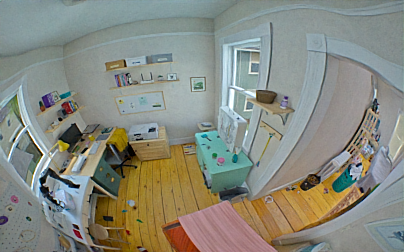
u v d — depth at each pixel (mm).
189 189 1703
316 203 1132
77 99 1680
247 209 1332
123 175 1835
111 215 1156
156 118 2265
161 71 1790
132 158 2310
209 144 1673
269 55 768
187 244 429
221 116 1707
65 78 1376
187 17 1320
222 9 1008
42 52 531
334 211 783
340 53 280
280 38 616
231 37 1156
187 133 2617
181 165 2165
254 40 940
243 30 911
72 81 1473
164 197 1563
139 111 2100
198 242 422
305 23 358
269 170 1042
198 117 2437
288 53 622
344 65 450
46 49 591
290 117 775
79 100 1702
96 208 1201
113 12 682
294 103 716
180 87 2014
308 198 1273
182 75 1898
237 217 574
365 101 857
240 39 1017
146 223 1140
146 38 1423
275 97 817
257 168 1275
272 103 831
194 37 1554
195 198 1556
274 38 664
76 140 1459
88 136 1700
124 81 1608
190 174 1975
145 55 1584
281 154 879
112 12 673
